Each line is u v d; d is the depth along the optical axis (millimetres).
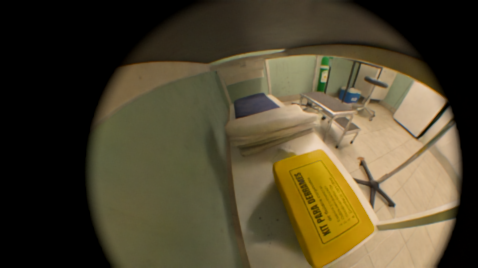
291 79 1102
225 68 710
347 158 706
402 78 745
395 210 425
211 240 247
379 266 291
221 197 428
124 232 53
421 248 231
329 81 1205
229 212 451
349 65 977
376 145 762
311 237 203
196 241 191
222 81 745
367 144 776
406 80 698
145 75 52
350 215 215
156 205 126
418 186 463
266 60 699
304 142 525
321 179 281
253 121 494
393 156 670
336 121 700
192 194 248
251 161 485
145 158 122
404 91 841
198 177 303
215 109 675
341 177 278
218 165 506
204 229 240
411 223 134
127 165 83
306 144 515
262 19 62
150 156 135
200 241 204
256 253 275
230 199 521
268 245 287
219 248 263
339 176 280
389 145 751
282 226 318
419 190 444
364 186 566
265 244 290
